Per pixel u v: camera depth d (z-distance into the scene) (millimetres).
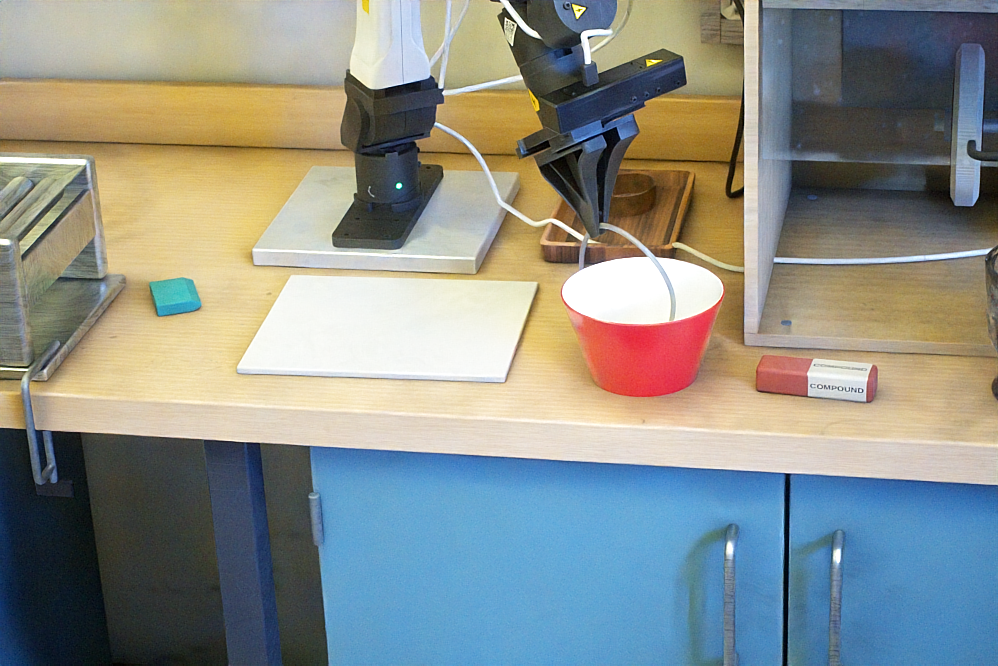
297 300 2178
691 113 2447
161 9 2540
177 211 2410
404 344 2082
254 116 2549
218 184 2473
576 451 1960
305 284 2211
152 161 2544
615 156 1954
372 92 2224
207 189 2461
